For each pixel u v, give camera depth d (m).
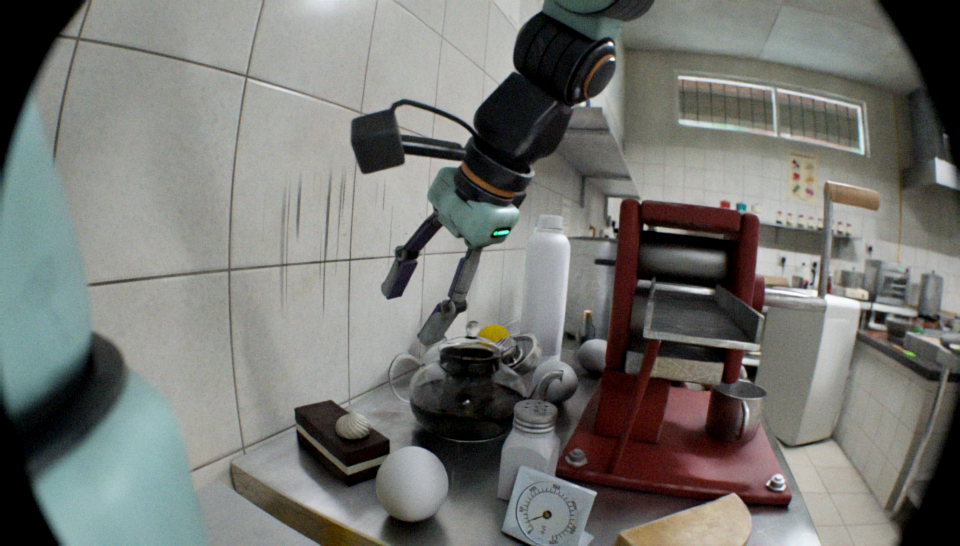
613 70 0.217
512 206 0.275
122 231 0.272
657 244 0.506
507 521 0.336
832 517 1.226
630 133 3.879
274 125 0.417
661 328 0.273
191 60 0.299
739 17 2.555
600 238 1.030
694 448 0.466
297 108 0.442
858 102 2.851
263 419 0.449
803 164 3.203
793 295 0.456
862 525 1.097
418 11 0.622
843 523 1.160
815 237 3.235
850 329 1.826
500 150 0.242
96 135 0.229
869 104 2.752
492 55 0.914
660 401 0.476
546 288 0.799
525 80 0.230
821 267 0.439
